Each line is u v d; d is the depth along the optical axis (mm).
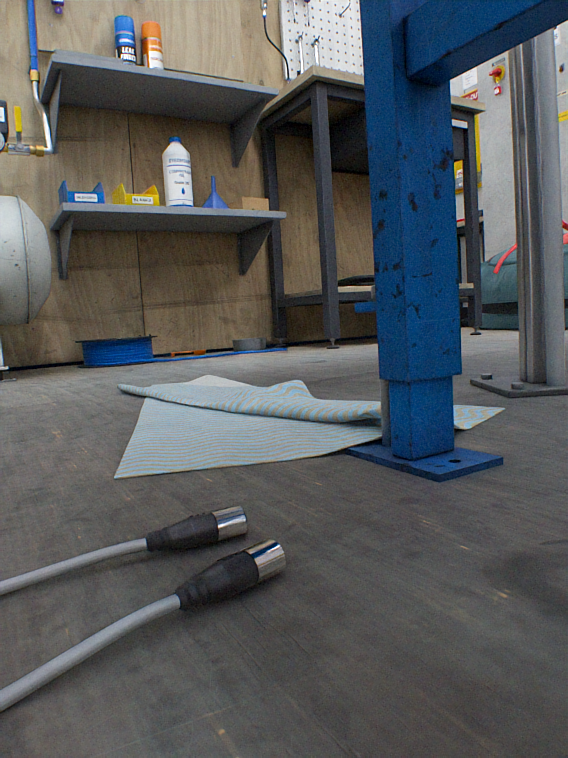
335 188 2256
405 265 353
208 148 1972
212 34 1890
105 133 1789
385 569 227
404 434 375
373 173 367
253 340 1889
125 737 139
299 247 2187
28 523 307
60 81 1488
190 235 1959
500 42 299
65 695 157
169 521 299
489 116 3388
